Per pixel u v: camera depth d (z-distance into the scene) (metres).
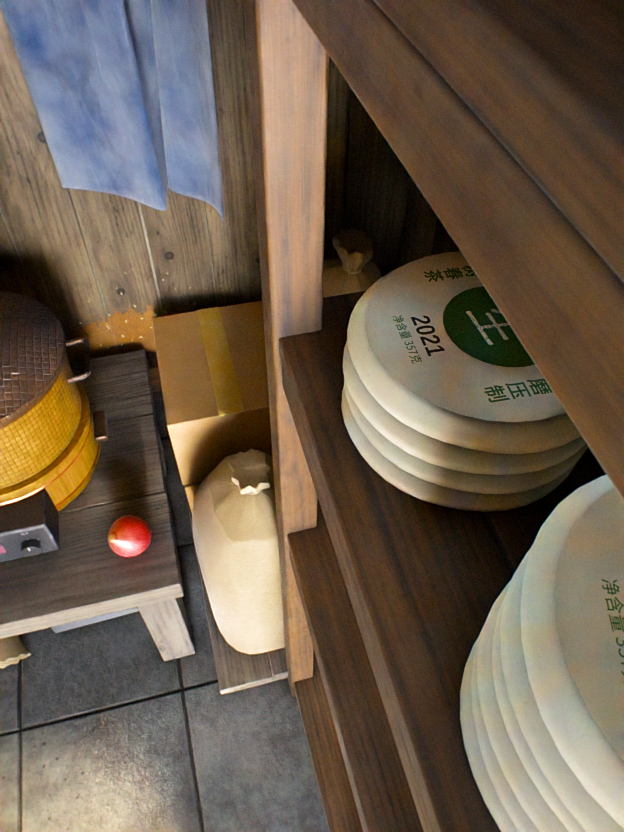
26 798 1.241
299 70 0.399
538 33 0.142
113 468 1.275
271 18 0.372
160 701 1.361
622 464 0.132
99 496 1.234
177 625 1.291
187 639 1.355
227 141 1.210
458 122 0.171
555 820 0.283
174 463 1.748
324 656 0.731
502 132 0.149
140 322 1.476
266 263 0.515
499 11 0.150
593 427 0.139
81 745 1.304
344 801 1.152
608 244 0.121
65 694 1.367
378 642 0.401
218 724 1.334
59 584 1.120
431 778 0.351
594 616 0.261
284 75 0.399
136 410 1.368
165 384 1.268
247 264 1.434
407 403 0.402
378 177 1.352
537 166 0.138
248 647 1.254
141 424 1.345
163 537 1.181
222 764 1.287
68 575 1.131
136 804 1.239
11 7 0.954
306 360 0.549
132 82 0.966
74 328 1.441
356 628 0.752
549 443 0.390
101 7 0.899
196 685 1.388
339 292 1.210
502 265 0.164
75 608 1.095
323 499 0.505
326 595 0.777
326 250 1.461
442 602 0.416
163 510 1.217
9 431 1.006
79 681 1.385
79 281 1.354
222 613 1.169
